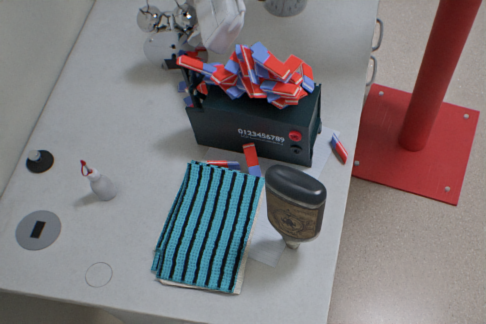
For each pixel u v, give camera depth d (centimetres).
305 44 92.0
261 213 78.0
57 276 73.6
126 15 94.4
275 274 74.1
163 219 77.5
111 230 76.6
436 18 121.7
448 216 162.6
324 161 81.9
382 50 190.4
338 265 155.3
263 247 75.7
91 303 72.1
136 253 75.2
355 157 169.6
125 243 75.8
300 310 72.0
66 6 87.7
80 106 85.8
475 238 159.6
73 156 81.8
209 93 72.7
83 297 72.3
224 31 71.3
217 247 73.0
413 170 167.9
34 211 77.6
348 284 152.9
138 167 81.1
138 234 76.4
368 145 171.6
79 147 82.5
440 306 150.5
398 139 172.8
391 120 175.9
